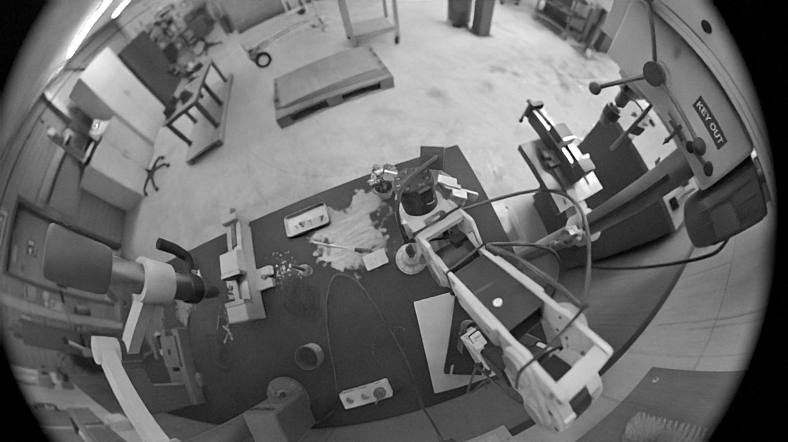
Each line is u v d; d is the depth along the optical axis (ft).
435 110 6.206
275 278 2.081
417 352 1.711
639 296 1.134
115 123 5.339
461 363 1.574
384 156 5.856
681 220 1.216
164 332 1.835
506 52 7.046
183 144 7.739
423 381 1.614
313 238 2.169
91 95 3.587
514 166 5.308
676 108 0.408
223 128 7.162
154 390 1.131
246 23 11.229
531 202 4.935
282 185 5.992
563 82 6.239
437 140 5.832
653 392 0.262
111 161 5.242
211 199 6.276
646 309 0.893
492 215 2.016
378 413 1.548
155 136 8.616
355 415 1.558
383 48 7.722
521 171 5.237
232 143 6.988
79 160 3.883
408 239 1.294
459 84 6.512
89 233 4.607
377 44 7.897
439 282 1.039
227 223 2.071
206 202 6.275
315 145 6.300
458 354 1.605
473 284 0.838
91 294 4.147
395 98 6.556
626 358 0.678
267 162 6.368
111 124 5.076
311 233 2.189
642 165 1.644
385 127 6.187
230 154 6.806
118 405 1.151
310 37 9.046
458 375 1.567
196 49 13.637
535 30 7.789
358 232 2.131
